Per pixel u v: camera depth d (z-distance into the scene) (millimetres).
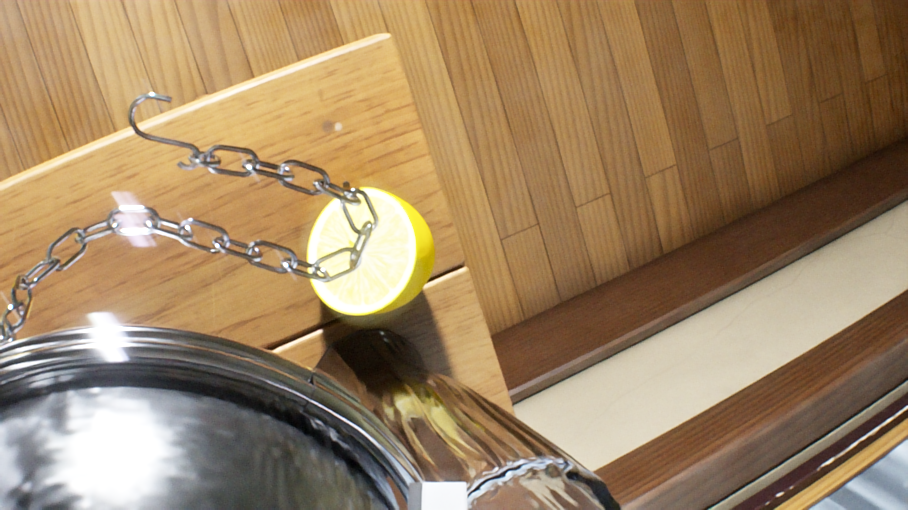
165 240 454
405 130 487
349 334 499
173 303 462
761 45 1295
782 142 1343
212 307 470
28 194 425
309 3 1061
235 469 99
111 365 104
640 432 933
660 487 755
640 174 1264
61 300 441
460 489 106
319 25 1071
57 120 987
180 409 103
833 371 822
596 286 1276
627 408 985
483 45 1147
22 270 431
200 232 460
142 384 105
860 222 1211
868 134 1406
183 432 100
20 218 426
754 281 1160
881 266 1086
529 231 1222
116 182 440
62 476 92
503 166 1190
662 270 1251
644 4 1214
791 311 1062
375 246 448
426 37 1119
